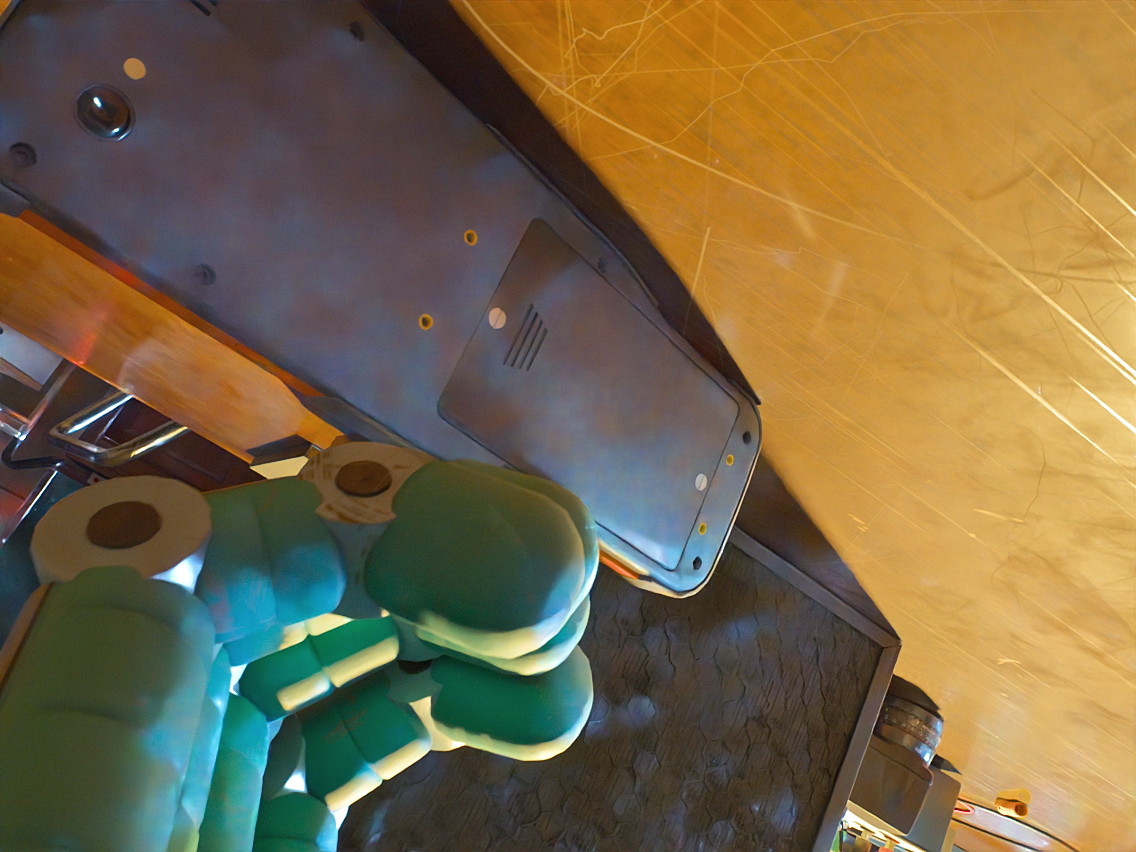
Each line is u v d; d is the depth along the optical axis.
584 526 0.112
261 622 0.090
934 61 0.142
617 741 0.363
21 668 0.071
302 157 0.179
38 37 0.148
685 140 0.186
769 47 0.154
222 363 0.606
